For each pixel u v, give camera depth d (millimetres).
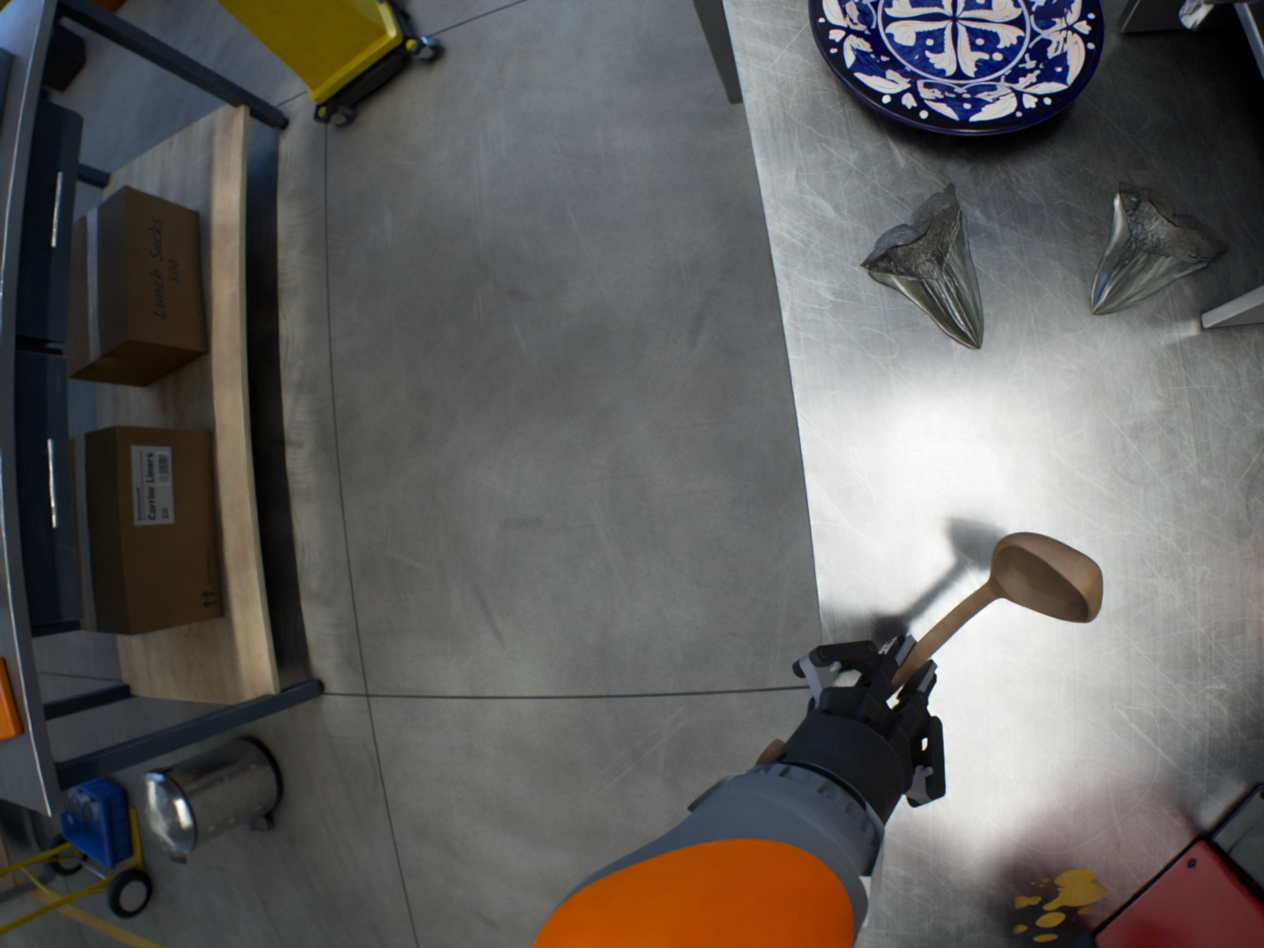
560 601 1584
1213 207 441
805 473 548
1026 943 484
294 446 1826
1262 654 431
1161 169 454
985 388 504
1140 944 410
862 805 331
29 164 1062
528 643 1609
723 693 1472
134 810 2113
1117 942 434
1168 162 451
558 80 1586
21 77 1028
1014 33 476
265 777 1808
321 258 1802
